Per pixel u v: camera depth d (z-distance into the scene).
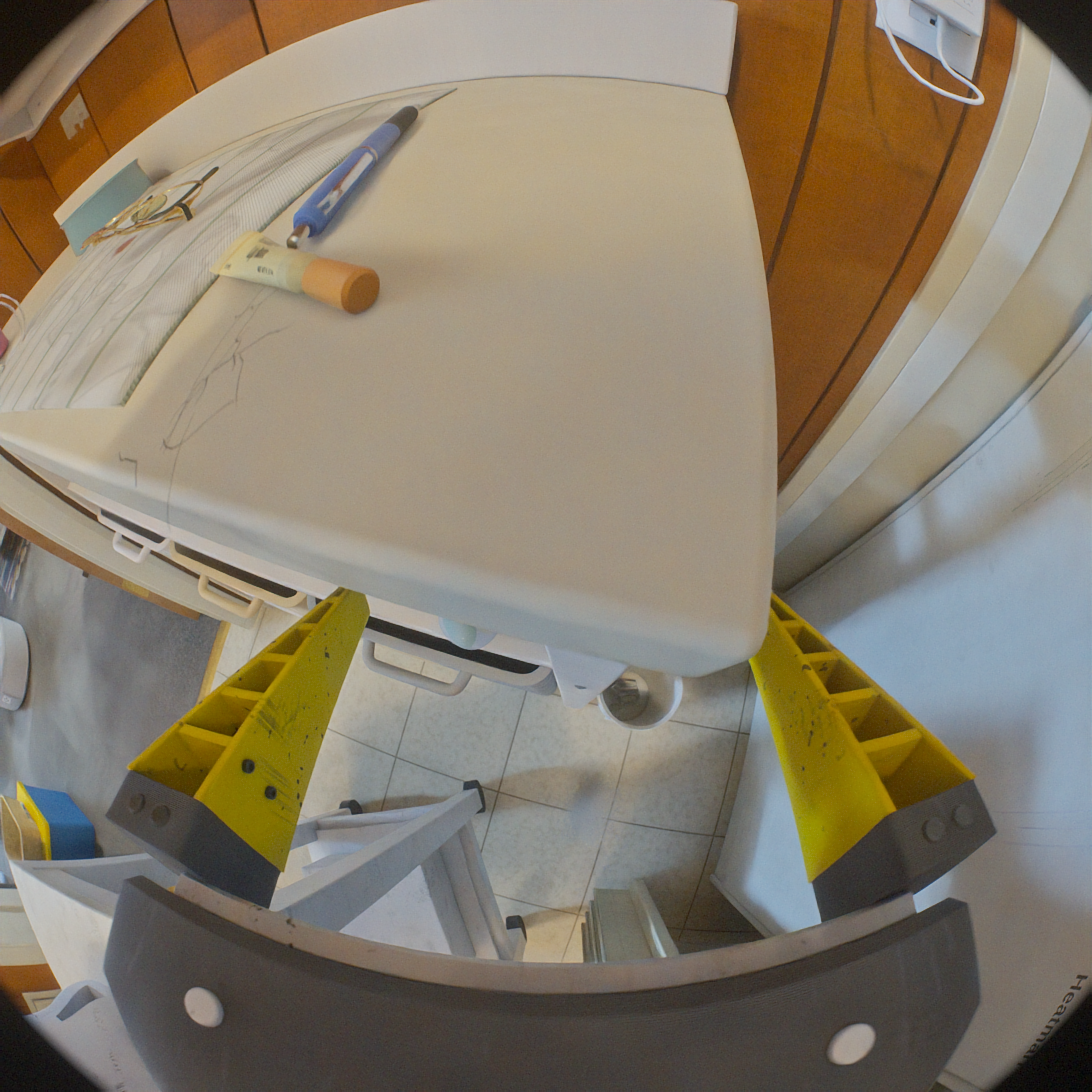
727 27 0.109
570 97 0.141
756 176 0.219
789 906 0.410
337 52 0.146
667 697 0.732
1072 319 0.149
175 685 0.923
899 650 0.407
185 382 0.075
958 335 0.242
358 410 0.067
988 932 0.112
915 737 0.058
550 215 0.087
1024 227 0.122
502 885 0.750
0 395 0.108
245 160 0.153
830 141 0.169
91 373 0.085
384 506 0.060
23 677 0.871
